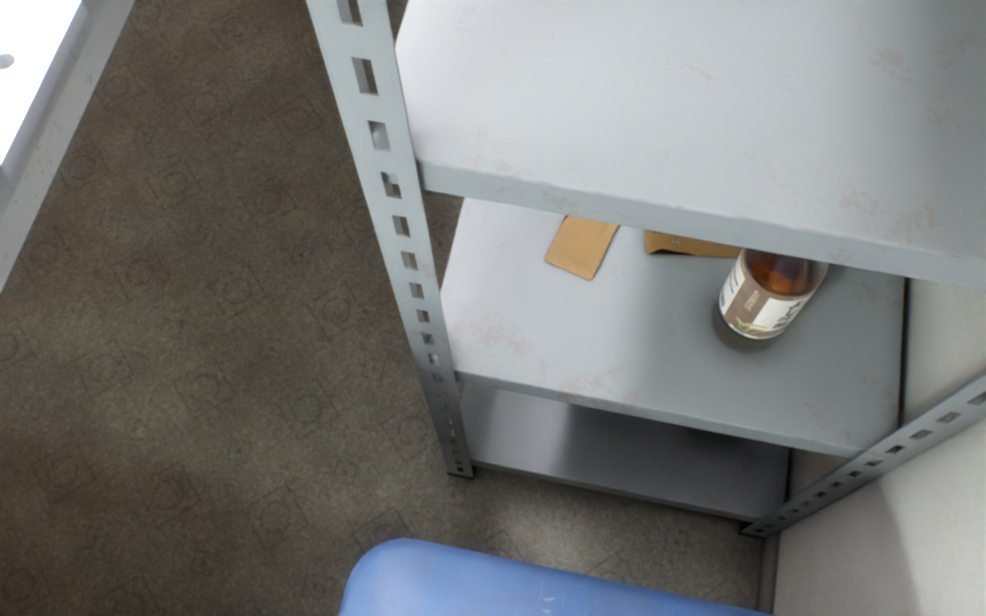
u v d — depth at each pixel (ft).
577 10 1.734
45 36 1.756
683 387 2.689
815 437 2.632
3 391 4.263
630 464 3.797
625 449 3.821
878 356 2.723
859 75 1.678
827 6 1.737
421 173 1.652
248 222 4.589
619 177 1.599
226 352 4.332
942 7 1.735
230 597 3.918
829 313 2.775
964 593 2.112
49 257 4.519
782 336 2.747
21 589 3.933
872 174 1.600
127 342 4.352
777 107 1.652
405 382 4.275
